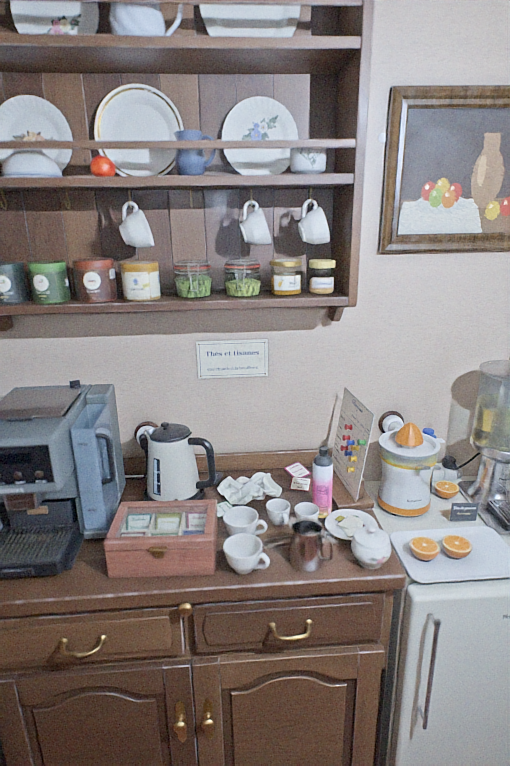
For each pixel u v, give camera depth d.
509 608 1.200
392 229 1.425
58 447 1.127
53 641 1.169
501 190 1.426
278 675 1.276
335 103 1.312
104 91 1.264
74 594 1.124
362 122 1.131
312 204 1.391
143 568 1.164
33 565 1.151
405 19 1.274
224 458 1.626
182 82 1.270
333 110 1.317
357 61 1.114
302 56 1.135
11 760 1.286
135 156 1.303
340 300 1.268
